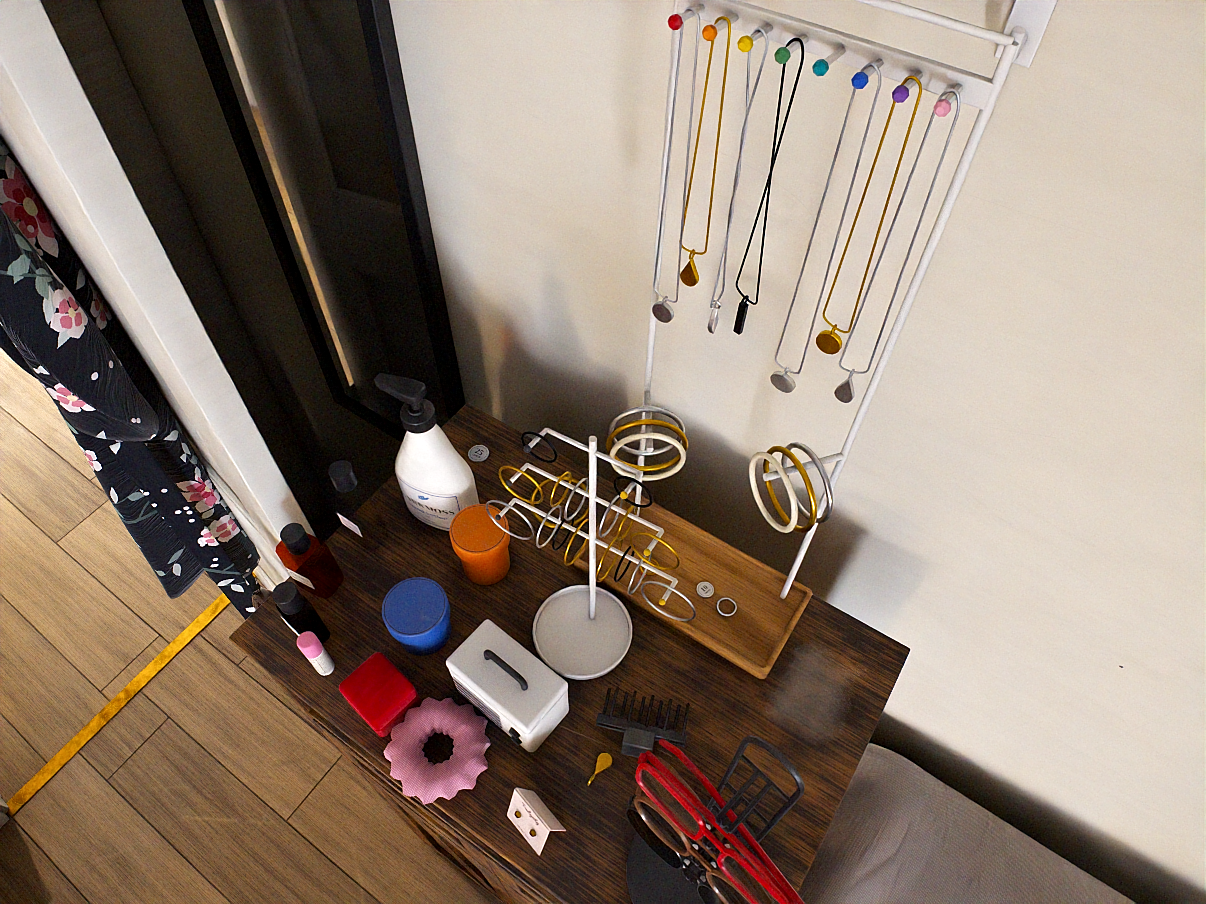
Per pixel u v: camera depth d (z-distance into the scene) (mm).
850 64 401
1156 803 927
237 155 1137
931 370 694
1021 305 602
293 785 1680
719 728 730
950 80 378
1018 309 606
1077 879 989
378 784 1092
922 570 888
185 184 1304
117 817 1623
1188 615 707
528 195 841
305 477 1979
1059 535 736
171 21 998
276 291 1383
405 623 727
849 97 569
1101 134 488
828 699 749
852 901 966
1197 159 465
